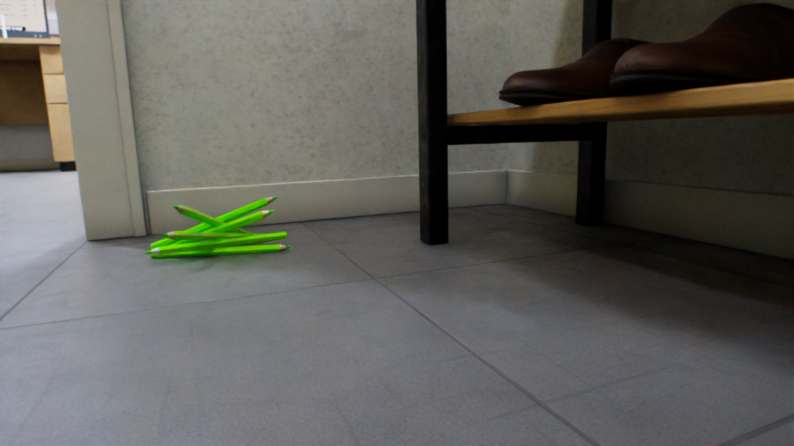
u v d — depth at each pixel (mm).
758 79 337
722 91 307
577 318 378
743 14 373
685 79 333
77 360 326
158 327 383
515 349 327
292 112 834
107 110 718
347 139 877
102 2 694
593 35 697
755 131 555
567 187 839
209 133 790
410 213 919
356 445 229
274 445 231
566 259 555
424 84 613
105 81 711
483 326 368
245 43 789
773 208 534
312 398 272
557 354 318
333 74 850
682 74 334
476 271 517
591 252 584
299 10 812
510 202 999
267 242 693
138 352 337
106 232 743
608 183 753
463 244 646
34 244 724
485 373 295
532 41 906
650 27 670
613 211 749
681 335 340
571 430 236
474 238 682
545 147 900
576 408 254
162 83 753
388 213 917
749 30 358
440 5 598
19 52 2853
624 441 225
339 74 854
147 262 595
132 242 719
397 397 271
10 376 305
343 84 859
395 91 897
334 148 871
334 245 662
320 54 836
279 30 805
